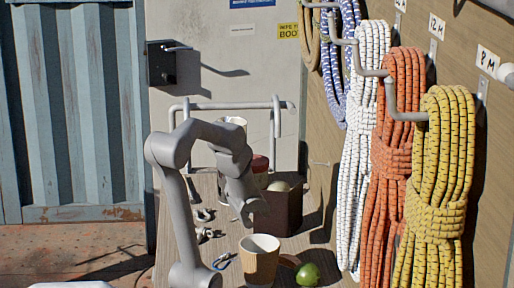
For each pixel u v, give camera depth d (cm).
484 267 94.5
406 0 125.2
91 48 355.9
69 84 365.6
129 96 369.9
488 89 91.7
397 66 109.8
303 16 218.9
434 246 95.8
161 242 203.7
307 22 216.5
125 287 332.2
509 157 86.2
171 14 316.7
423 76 108.7
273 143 258.1
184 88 330.7
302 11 218.6
